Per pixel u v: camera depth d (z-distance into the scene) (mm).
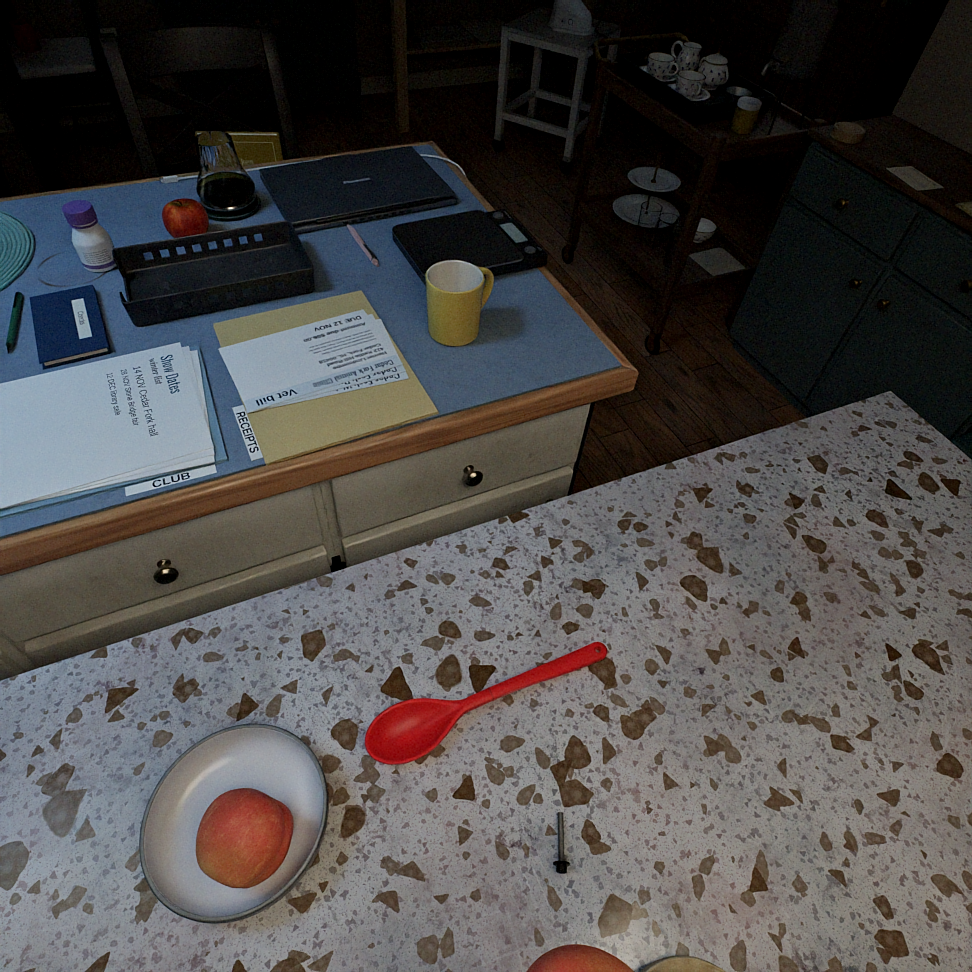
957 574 887
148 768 667
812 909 623
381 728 695
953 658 805
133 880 604
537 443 998
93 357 881
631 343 2462
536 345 958
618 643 790
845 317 1935
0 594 755
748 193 3315
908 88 1915
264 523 862
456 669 756
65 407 806
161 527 760
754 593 847
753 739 725
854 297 1889
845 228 1852
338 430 817
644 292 2685
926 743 734
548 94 3465
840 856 655
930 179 1688
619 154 3515
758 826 668
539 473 1064
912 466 1014
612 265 2802
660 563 868
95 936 576
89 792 649
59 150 3153
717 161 1875
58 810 637
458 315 897
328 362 891
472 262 1035
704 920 612
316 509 891
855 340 1927
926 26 2582
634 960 589
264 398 838
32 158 2792
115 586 828
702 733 726
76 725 690
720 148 1845
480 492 1030
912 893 637
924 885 643
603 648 771
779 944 604
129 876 606
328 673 743
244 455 788
